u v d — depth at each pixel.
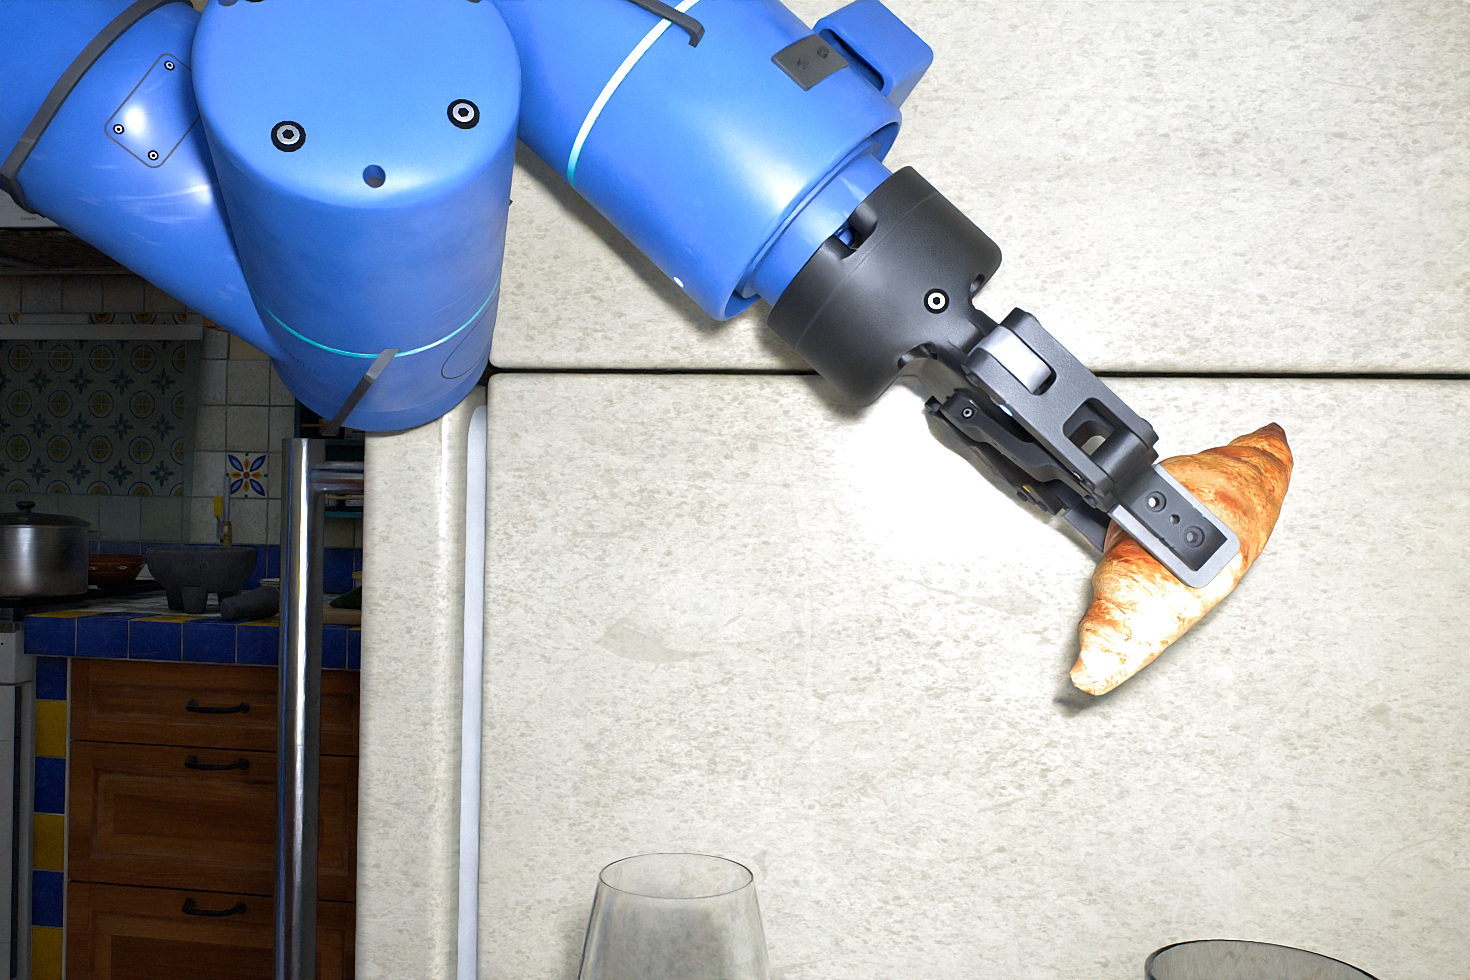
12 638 2.405
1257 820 0.571
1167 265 0.577
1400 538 0.561
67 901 2.443
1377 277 0.562
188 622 2.369
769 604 0.606
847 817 0.600
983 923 0.590
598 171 0.451
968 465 0.591
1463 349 0.557
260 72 0.396
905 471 0.596
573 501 0.621
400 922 0.636
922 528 0.594
